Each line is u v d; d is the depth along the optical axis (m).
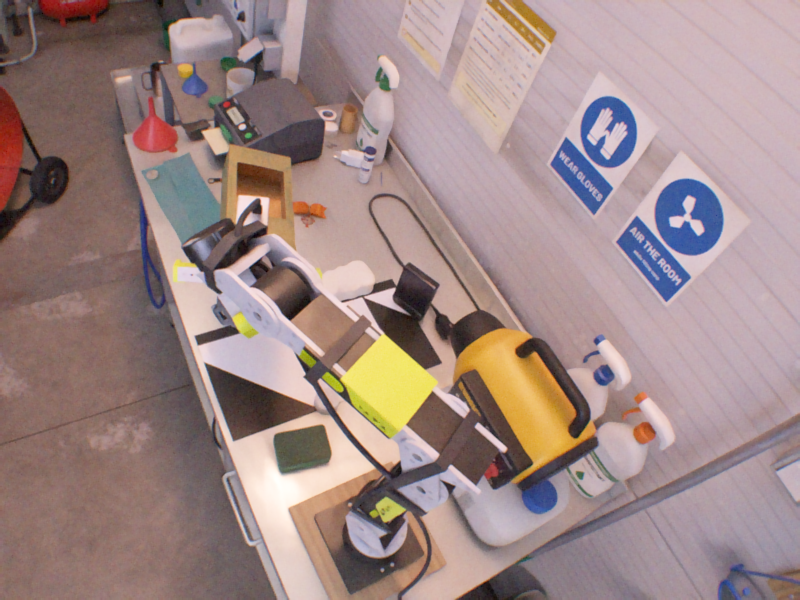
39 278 1.963
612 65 0.816
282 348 1.066
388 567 0.841
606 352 0.899
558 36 0.890
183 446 1.751
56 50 2.793
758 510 0.783
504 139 1.089
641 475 0.998
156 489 1.649
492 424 0.776
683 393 0.868
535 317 1.159
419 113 1.329
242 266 0.537
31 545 1.449
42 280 1.962
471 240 1.288
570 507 1.014
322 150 1.443
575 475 1.022
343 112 1.460
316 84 1.819
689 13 0.678
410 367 0.532
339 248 1.255
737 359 0.764
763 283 0.699
